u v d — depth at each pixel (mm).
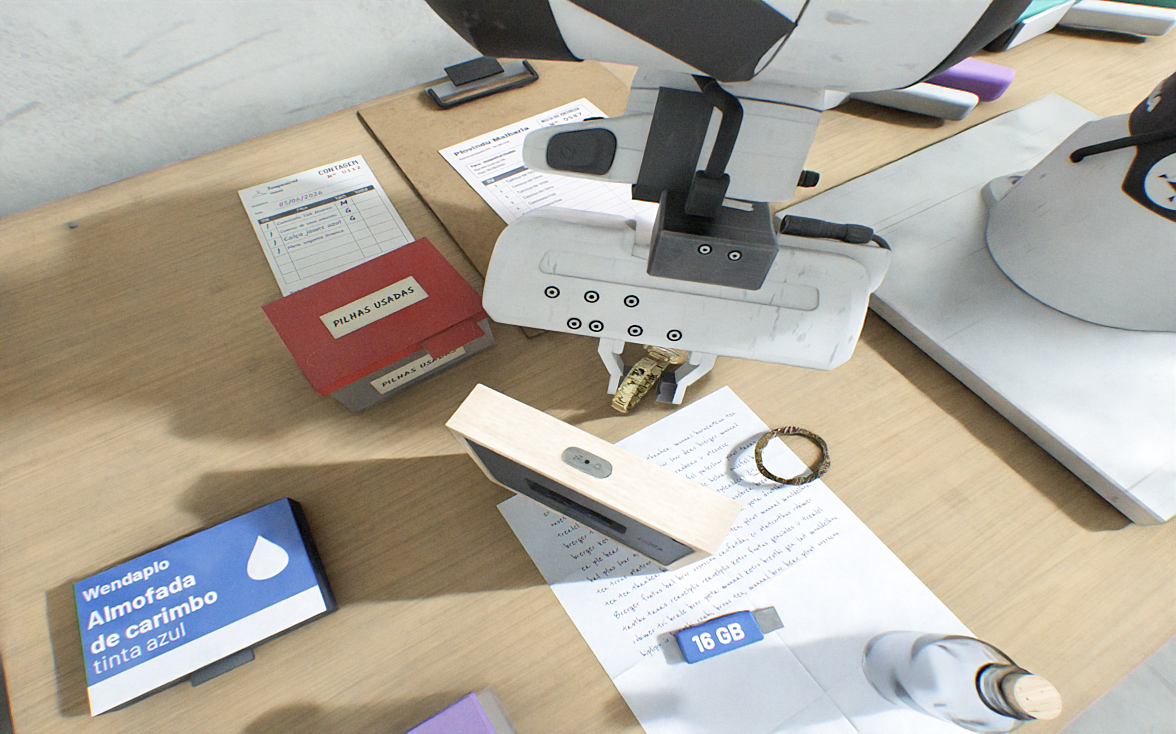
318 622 306
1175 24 548
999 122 478
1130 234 326
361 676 292
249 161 500
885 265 297
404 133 511
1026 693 201
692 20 155
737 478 343
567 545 324
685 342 315
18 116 430
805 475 343
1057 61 556
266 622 290
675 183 251
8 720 389
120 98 453
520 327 400
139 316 414
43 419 372
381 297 347
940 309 379
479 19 160
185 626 290
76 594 299
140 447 361
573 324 316
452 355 371
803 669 290
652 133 242
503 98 535
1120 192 323
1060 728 276
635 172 257
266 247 446
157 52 440
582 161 262
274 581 300
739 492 338
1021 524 326
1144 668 998
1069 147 362
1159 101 300
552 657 295
